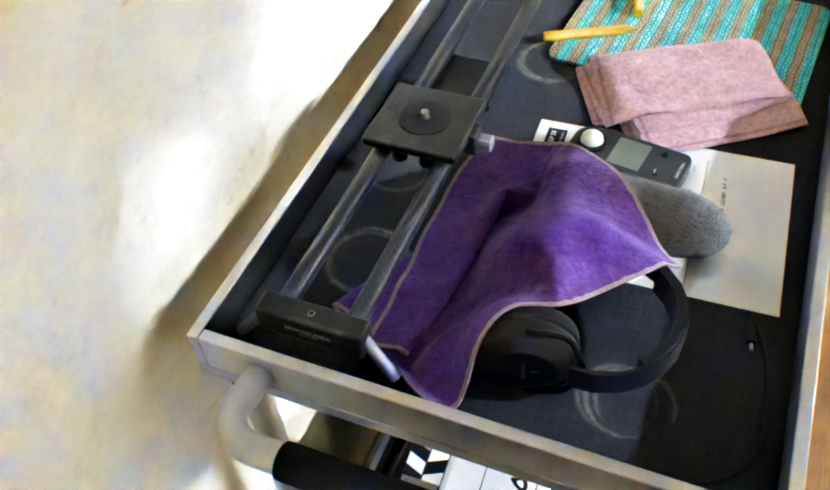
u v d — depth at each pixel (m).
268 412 0.873
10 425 0.650
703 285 0.822
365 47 1.100
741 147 0.951
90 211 0.677
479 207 0.894
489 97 0.958
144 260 0.761
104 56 0.649
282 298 0.755
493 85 0.963
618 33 1.096
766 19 1.106
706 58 1.031
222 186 0.854
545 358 0.702
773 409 0.728
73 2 0.606
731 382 0.748
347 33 1.040
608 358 0.772
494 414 0.740
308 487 0.667
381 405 0.721
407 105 0.918
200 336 0.766
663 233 0.808
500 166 0.950
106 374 0.749
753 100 0.976
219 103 0.813
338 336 0.728
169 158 0.759
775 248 0.848
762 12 1.117
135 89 0.693
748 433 0.714
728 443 0.709
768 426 0.717
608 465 0.659
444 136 0.880
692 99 0.987
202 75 0.776
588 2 1.157
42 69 0.594
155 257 0.776
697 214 0.800
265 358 0.746
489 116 1.013
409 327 0.798
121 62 0.669
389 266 0.783
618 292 0.823
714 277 0.828
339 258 0.874
